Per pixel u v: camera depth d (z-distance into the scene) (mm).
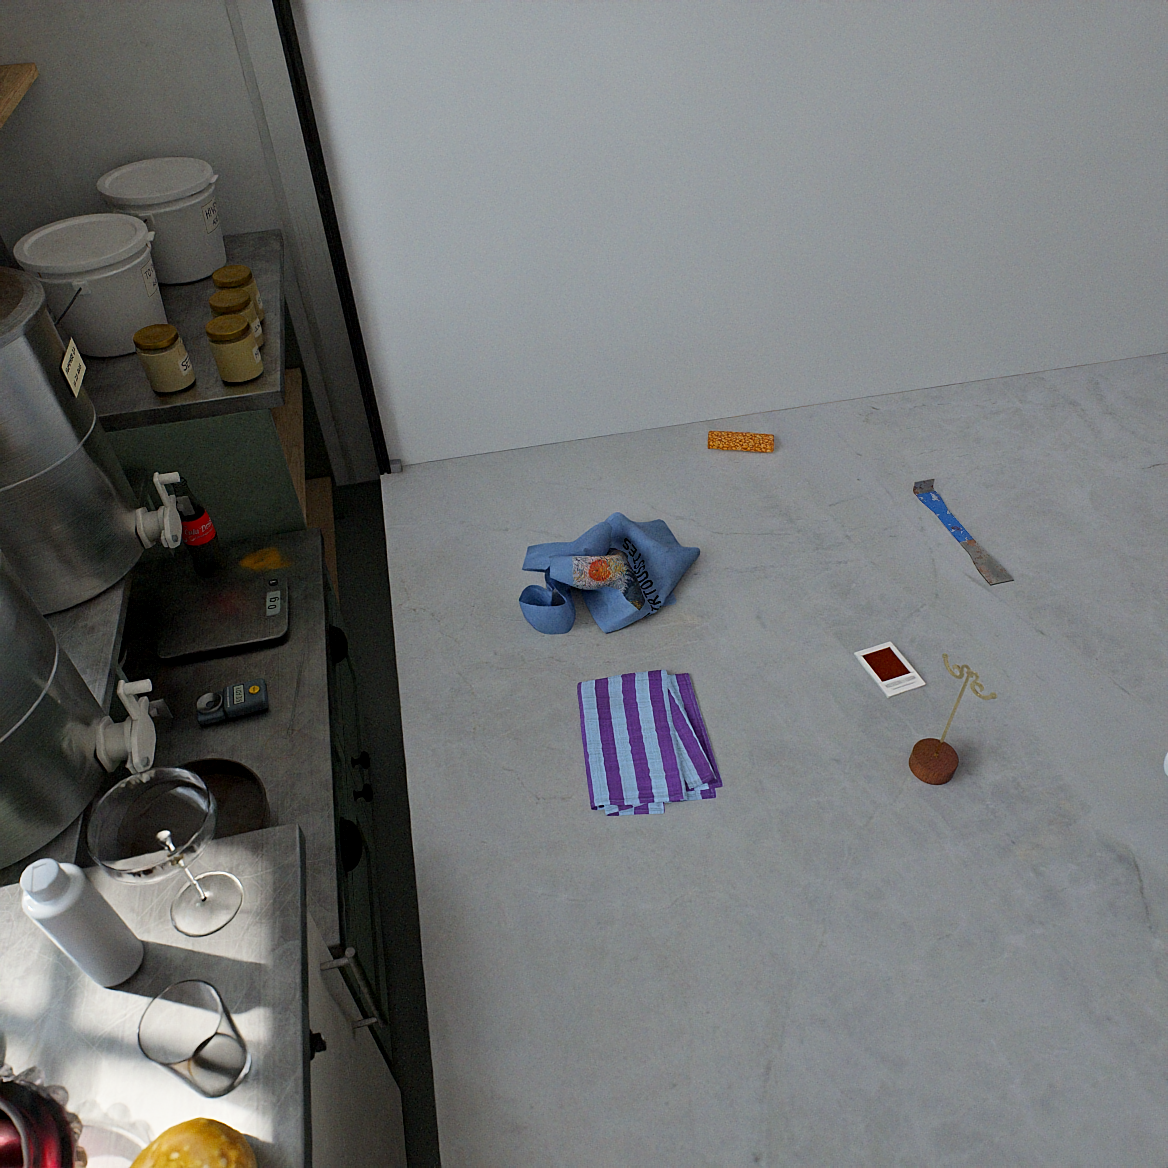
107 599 1382
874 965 962
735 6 1239
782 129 1367
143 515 1441
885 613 1334
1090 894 1013
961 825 1079
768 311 1576
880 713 1202
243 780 1371
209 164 1989
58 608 1351
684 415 1688
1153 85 1446
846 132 1391
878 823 1084
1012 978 948
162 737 1438
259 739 1431
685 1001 940
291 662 1547
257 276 1930
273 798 1351
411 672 1275
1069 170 1516
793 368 1669
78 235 1647
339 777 1544
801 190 1439
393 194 1310
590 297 1486
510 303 1463
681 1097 875
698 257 1479
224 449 1653
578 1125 860
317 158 1239
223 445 1647
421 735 1195
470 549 1461
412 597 1384
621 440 1669
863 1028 916
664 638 1309
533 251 1413
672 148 1351
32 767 1014
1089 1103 862
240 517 1760
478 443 1632
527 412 1610
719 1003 938
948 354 1724
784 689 1235
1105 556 1410
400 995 1678
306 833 1307
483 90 1243
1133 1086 872
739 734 1183
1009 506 1504
